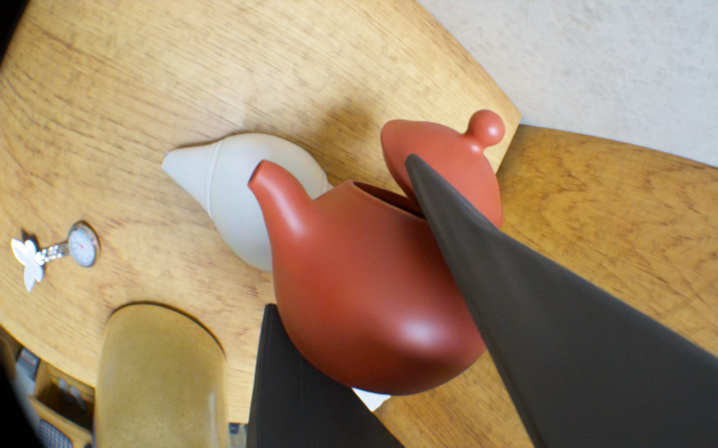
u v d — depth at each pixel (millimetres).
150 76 88
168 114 102
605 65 139
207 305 142
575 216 218
